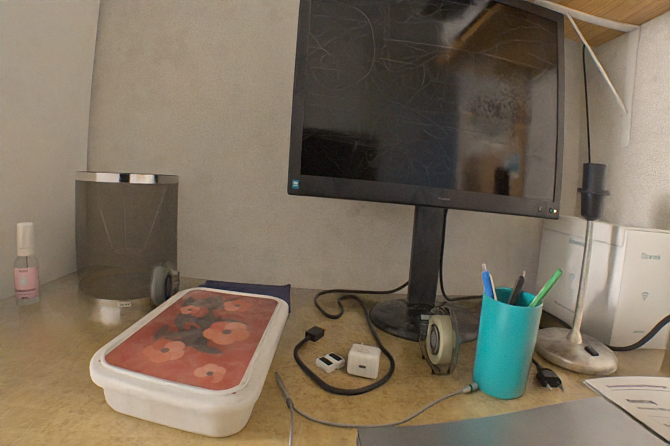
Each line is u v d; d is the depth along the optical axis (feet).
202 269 2.321
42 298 1.488
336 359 1.333
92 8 1.982
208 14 2.168
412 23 1.698
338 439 0.912
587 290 1.650
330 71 1.698
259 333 1.234
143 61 2.166
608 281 1.494
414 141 1.753
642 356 1.378
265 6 2.189
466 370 1.327
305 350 1.449
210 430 0.835
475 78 1.742
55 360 1.018
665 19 1.705
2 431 0.718
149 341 1.037
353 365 1.264
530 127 1.785
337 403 1.089
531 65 1.754
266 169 2.289
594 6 1.713
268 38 2.212
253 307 1.482
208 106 2.228
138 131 2.209
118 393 0.832
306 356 1.397
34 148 1.619
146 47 2.158
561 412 0.902
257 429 0.918
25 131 1.547
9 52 1.425
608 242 1.504
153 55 2.167
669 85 1.661
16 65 1.463
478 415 1.019
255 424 0.939
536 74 1.760
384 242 2.379
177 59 2.183
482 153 1.781
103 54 2.136
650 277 1.426
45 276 1.755
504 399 1.100
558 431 0.817
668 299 1.445
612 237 1.478
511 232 2.434
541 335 1.513
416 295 2.017
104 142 2.197
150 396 0.792
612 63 2.027
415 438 0.843
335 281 2.383
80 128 2.037
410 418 1.009
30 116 1.571
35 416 0.767
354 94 1.715
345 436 0.927
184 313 1.314
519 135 1.785
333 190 1.744
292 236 2.338
